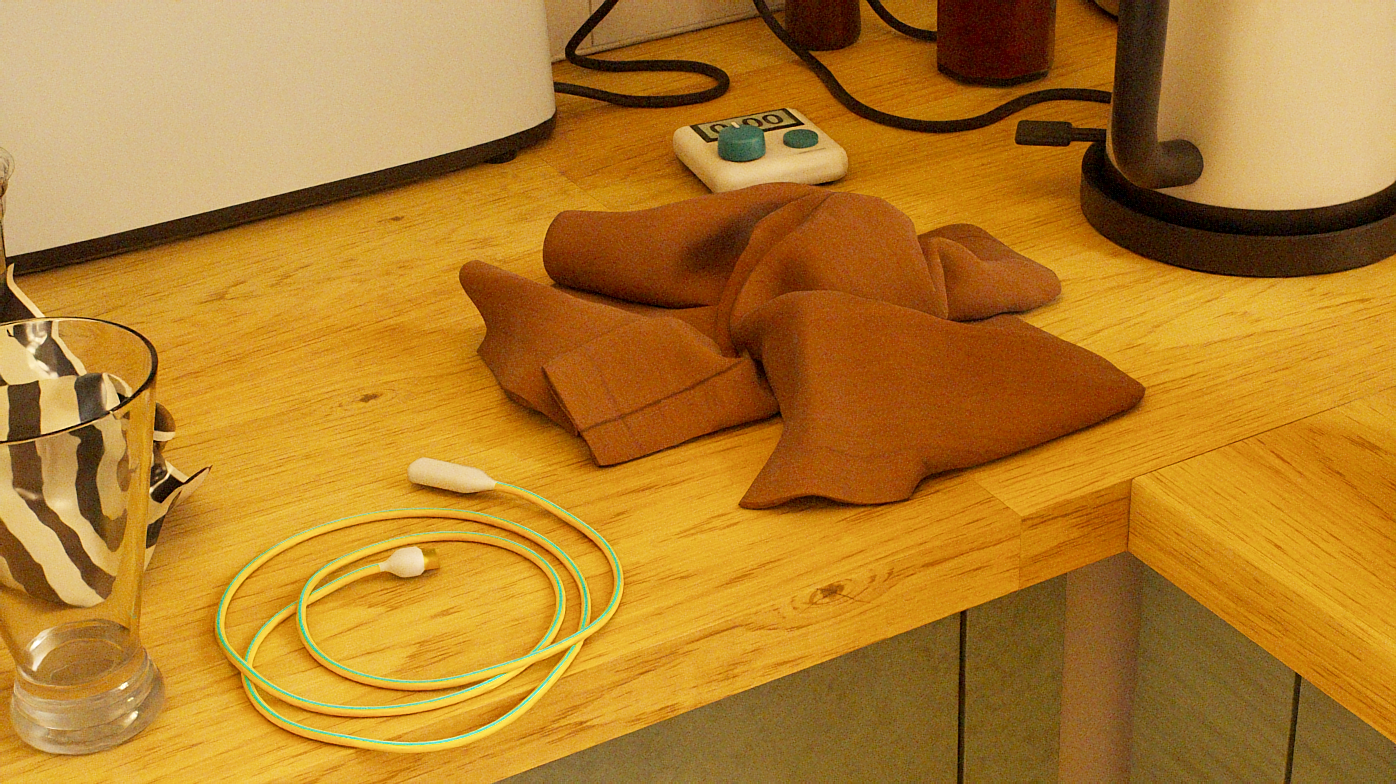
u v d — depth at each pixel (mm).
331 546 962
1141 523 986
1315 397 1039
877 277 1062
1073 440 1014
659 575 932
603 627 901
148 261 1223
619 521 970
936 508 969
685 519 969
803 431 985
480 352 1107
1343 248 1144
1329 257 1144
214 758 836
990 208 1238
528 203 1270
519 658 870
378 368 1103
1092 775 1182
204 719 858
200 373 1106
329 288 1184
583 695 881
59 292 1193
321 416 1063
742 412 1028
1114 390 1026
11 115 1164
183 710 863
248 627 911
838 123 1355
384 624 909
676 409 1025
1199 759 1066
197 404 1078
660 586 925
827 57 1453
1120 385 1032
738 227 1129
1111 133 1104
